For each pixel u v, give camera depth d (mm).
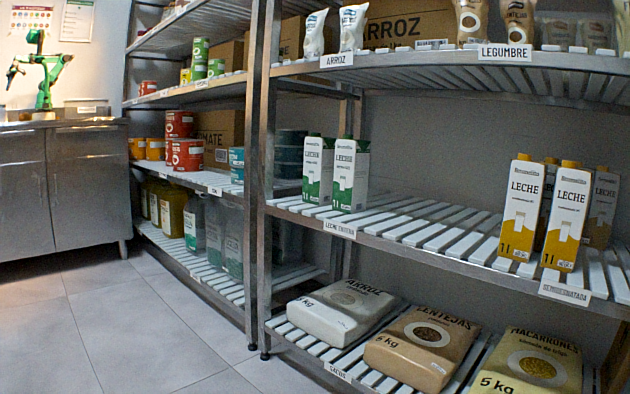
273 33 882
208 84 1146
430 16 808
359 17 765
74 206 1544
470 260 578
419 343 835
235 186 1200
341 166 864
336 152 870
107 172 1660
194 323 1316
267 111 929
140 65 2108
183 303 1468
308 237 1640
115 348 1059
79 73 1794
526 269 513
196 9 1301
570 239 479
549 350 699
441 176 1129
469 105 1016
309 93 1149
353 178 843
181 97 1760
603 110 663
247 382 998
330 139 928
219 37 1785
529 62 449
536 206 517
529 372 629
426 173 1169
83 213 1590
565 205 480
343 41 788
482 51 504
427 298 1219
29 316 1110
